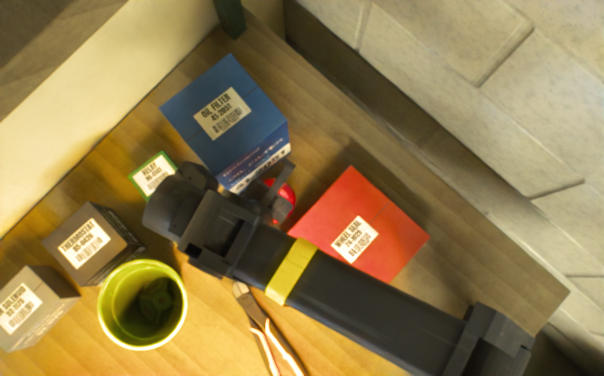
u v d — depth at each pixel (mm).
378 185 856
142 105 875
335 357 815
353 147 865
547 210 925
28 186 800
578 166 739
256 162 753
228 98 679
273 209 656
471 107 832
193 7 802
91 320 822
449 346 388
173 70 885
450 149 1029
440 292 831
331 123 871
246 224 459
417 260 838
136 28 724
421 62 835
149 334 757
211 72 685
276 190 646
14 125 668
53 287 768
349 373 812
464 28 677
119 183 855
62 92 697
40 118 700
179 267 835
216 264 455
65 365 812
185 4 778
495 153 898
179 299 824
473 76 753
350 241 802
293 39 1190
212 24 889
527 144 796
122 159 861
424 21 733
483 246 842
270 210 656
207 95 680
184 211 531
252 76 883
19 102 230
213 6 848
